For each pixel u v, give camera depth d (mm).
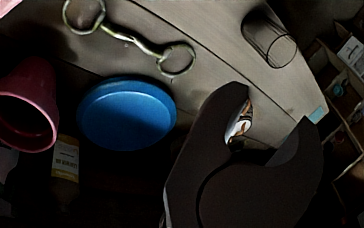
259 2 314
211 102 118
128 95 368
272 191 79
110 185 514
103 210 464
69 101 371
